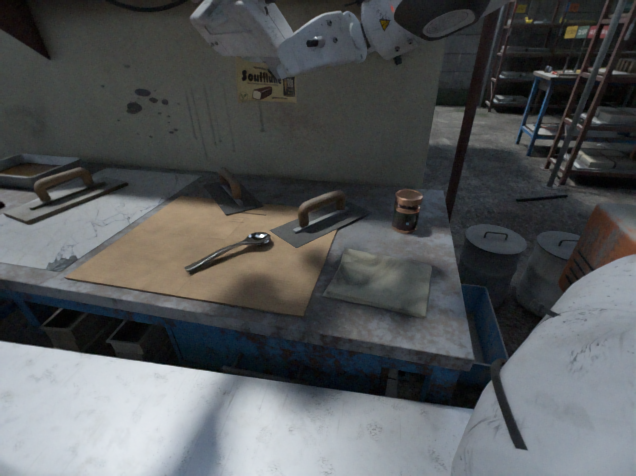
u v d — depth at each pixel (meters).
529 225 2.488
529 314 1.705
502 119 5.508
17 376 0.578
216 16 0.446
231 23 0.446
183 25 0.931
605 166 2.985
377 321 0.533
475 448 0.141
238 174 1.097
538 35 5.719
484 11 0.322
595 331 0.157
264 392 0.548
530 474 0.119
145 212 0.863
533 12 5.542
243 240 0.707
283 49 0.393
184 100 1.052
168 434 0.492
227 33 0.475
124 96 1.091
